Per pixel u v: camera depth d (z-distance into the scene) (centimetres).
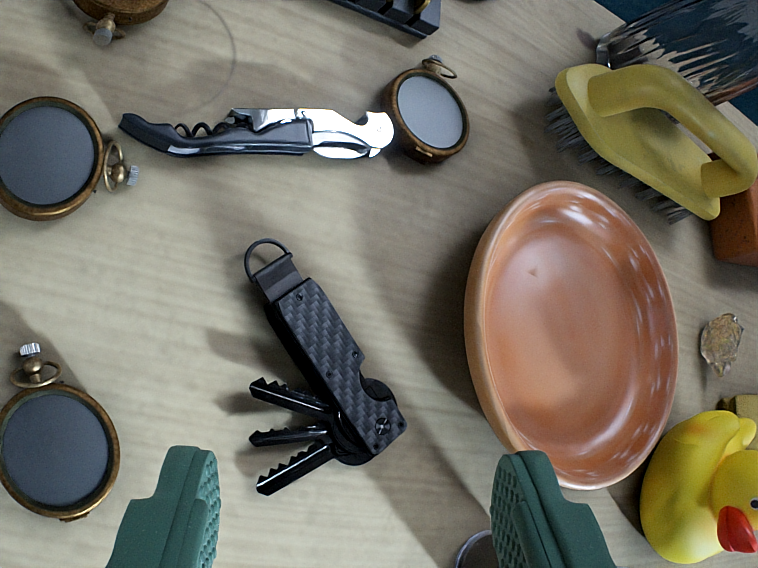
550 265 33.8
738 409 40.4
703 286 43.1
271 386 25.1
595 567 11.3
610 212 34.9
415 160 31.3
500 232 29.9
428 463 29.0
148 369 23.9
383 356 28.9
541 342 32.4
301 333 25.5
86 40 24.7
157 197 25.2
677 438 34.6
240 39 28.3
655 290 36.2
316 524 25.9
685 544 32.5
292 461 25.5
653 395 35.1
